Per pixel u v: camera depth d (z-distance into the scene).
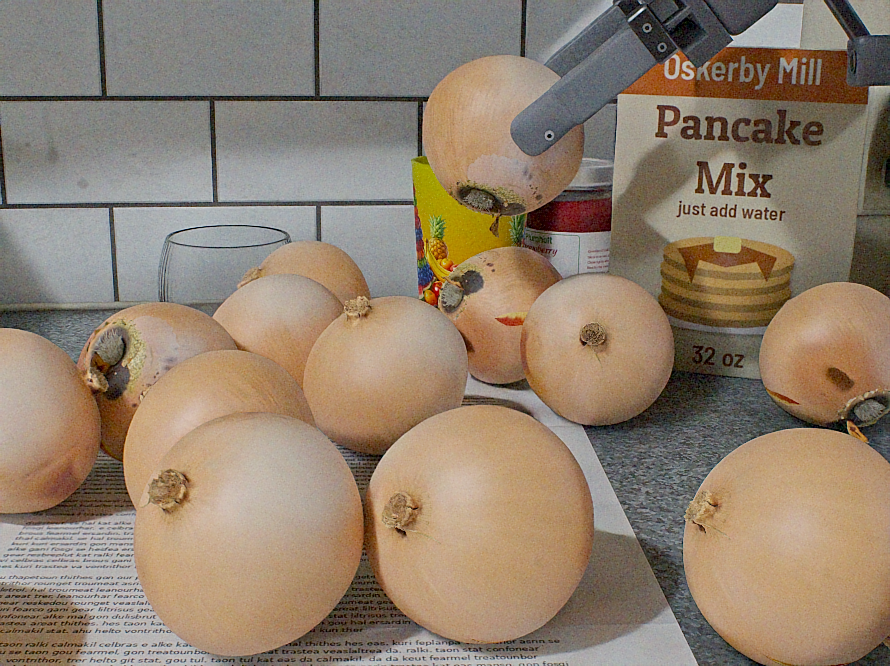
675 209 0.681
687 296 0.693
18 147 0.797
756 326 0.685
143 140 0.808
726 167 0.665
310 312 0.576
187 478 0.355
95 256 0.826
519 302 0.634
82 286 0.831
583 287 0.587
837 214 0.654
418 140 0.838
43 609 0.407
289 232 0.842
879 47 0.512
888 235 0.921
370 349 0.517
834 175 0.649
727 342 0.693
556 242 0.760
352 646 0.388
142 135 0.807
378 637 0.394
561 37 0.830
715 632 0.401
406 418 0.518
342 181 0.837
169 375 0.438
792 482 0.351
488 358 0.644
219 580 0.344
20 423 0.445
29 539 0.462
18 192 0.805
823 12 0.861
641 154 0.679
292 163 0.828
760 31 0.850
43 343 0.474
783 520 0.346
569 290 0.588
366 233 0.850
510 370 0.647
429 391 0.519
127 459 0.432
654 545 0.469
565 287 0.592
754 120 0.654
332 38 0.807
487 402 0.643
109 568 0.439
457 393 0.535
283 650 0.384
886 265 0.928
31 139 0.797
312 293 0.584
